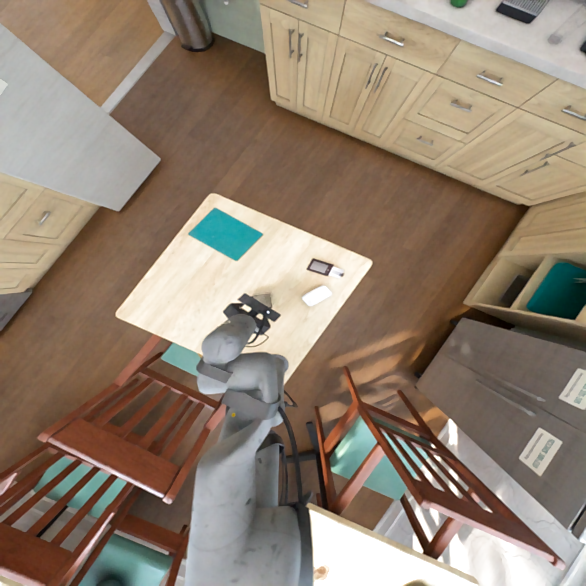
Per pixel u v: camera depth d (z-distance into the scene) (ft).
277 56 3.975
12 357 5.075
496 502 2.615
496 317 5.136
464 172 4.807
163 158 5.351
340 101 4.354
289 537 0.737
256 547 0.717
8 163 3.054
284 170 5.342
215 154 5.360
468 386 3.638
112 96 5.426
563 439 2.411
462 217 5.289
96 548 3.331
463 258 5.233
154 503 4.904
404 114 4.027
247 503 0.796
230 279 2.771
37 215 4.102
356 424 3.644
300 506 0.857
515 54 2.592
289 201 5.299
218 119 5.410
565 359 2.822
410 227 5.271
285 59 3.966
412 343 5.117
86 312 5.137
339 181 5.330
